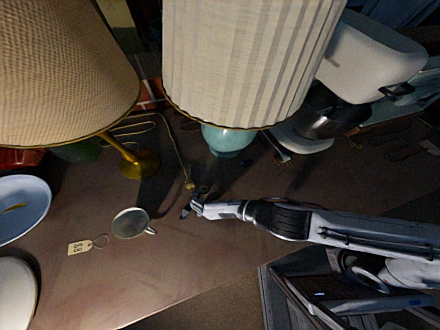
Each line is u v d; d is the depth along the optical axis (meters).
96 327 0.323
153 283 0.364
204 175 0.506
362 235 0.246
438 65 0.448
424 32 0.878
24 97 0.142
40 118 0.162
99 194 0.455
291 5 0.136
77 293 0.347
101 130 0.210
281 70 0.185
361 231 0.247
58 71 0.143
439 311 0.516
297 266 0.877
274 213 0.295
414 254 0.225
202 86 0.212
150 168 0.488
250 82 0.195
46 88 0.145
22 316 0.314
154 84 0.544
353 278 0.602
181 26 0.171
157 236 0.412
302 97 0.264
